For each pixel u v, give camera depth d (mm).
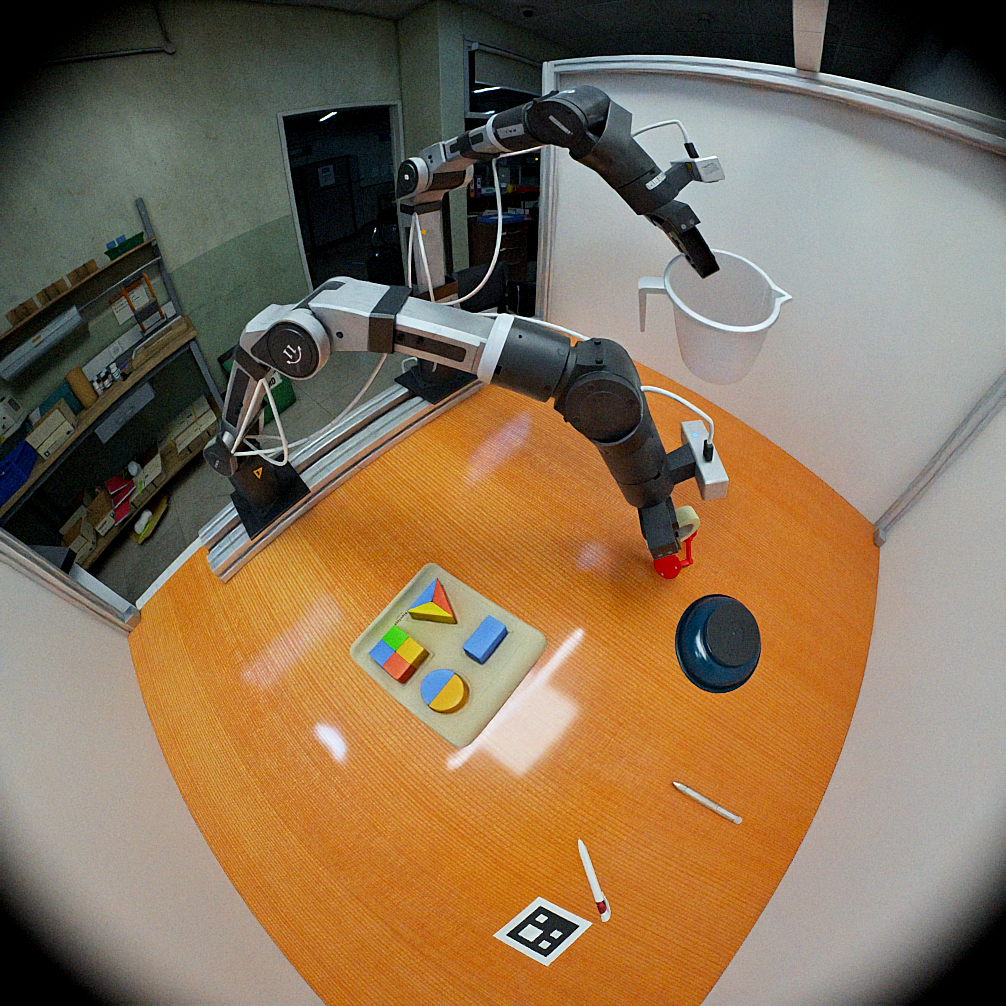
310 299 248
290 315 227
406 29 951
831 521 544
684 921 179
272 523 508
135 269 1036
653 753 345
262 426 460
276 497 515
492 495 582
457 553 521
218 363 2004
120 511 1284
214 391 1580
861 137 160
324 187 4104
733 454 647
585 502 574
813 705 341
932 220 158
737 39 735
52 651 178
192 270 1399
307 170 3611
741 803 277
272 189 1463
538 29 1148
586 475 607
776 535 530
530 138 230
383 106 1524
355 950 158
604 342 287
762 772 299
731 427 697
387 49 1071
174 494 1689
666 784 316
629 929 185
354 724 368
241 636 422
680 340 349
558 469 615
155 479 1469
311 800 293
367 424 662
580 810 307
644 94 328
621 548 524
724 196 409
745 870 209
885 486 472
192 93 585
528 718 384
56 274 619
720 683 378
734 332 262
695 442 331
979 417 222
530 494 583
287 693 381
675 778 320
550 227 701
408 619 449
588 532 541
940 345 249
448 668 408
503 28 1085
